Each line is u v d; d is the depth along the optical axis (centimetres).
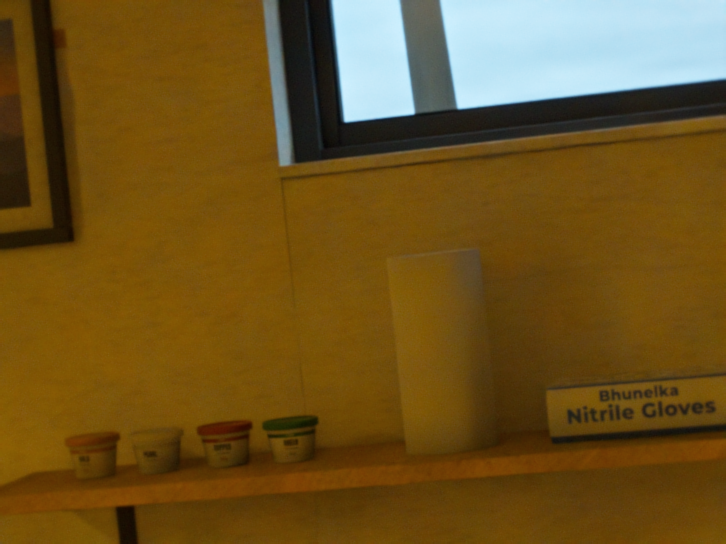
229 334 241.4
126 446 244.4
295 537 240.7
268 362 240.6
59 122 243.1
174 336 242.7
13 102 244.3
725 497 230.7
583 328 233.1
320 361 239.3
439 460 214.5
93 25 243.2
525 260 234.1
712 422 213.5
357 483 215.5
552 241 233.4
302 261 239.3
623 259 231.9
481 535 236.3
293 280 239.6
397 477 214.6
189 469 231.3
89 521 245.7
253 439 241.3
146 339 243.4
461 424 219.5
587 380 221.6
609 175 231.9
